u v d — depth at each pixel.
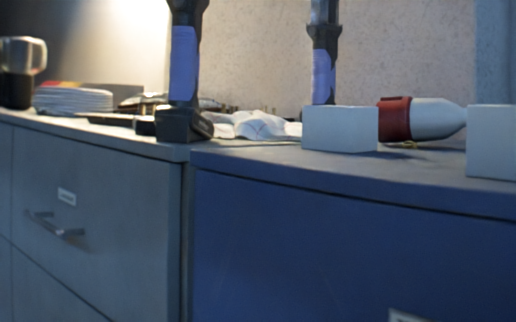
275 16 1.214
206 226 0.578
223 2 1.350
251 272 0.522
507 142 0.412
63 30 2.364
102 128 0.855
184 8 0.704
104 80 2.024
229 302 0.540
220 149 0.623
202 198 0.588
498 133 0.420
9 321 1.025
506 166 0.410
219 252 0.559
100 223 0.751
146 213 0.665
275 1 1.220
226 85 1.307
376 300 0.419
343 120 0.640
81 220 0.796
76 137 0.830
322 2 0.982
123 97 1.374
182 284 0.633
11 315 1.016
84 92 1.132
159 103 0.835
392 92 0.980
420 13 0.958
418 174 0.452
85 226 0.785
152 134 0.753
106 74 2.017
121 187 0.715
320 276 0.461
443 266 0.383
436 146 0.741
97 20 2.120
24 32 2.756
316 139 0.658
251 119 0.789
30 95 1.267
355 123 0.635
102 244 0.742
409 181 0.414
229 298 0.541
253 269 0.520
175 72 0.698
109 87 1.350
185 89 0.697
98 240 0.751
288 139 0.785
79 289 0.787
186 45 0.704
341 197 0.458
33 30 2.655
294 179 0.496
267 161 0.525
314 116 0.663
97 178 0.767
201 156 0.596
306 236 0.478
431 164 0.526
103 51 2.054
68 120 1.007
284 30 1.190
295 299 0.478
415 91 0.947
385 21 1.008
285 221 0.498
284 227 0.498
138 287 0.665
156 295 0.635
